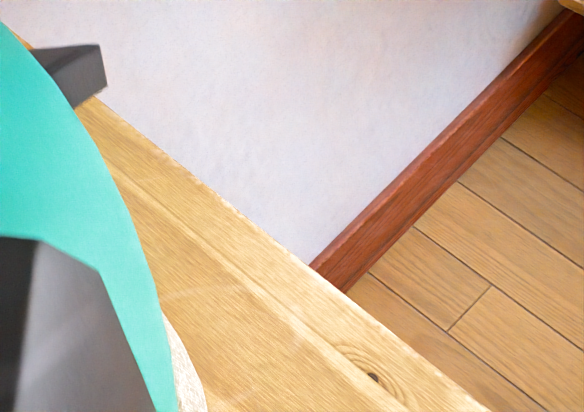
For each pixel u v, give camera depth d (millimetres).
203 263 543
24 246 72
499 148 1600
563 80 1623
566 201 1544
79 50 144
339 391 501
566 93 1614
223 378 516
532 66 1573
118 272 112
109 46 1146
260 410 505
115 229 114
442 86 1497
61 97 116
